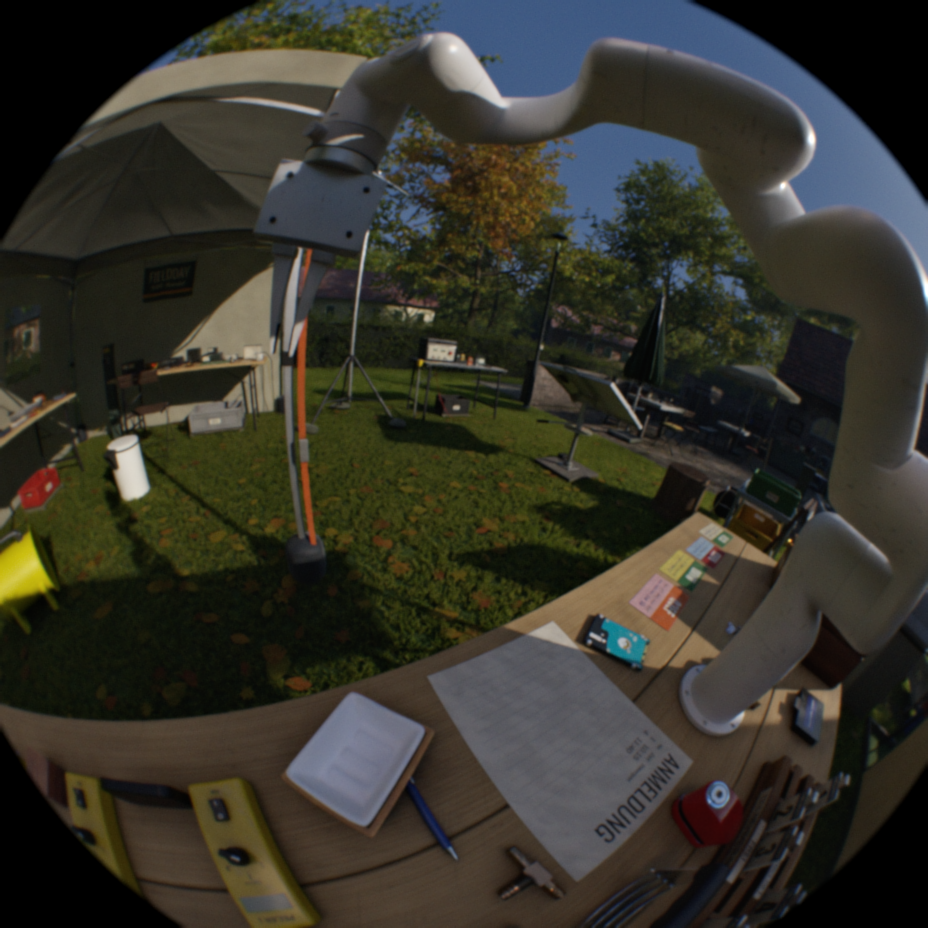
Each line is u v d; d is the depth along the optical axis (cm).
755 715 26.5
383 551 159.4
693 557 65.1
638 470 361.3
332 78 35.5
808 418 600.7
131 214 91.3
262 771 17.6
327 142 13.9
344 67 33.2
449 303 2642.4
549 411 597.2
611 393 241.8
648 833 15.4
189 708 60.5
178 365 214.0
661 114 7.8
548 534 203.8
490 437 365.2
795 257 10.4
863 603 12.0
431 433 349.5
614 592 51.5
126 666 58.0
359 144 15.1
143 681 57.4
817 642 31.1
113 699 42.7
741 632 27.4
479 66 9.5
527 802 20.3
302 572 123.6
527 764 24.3
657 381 436.5
